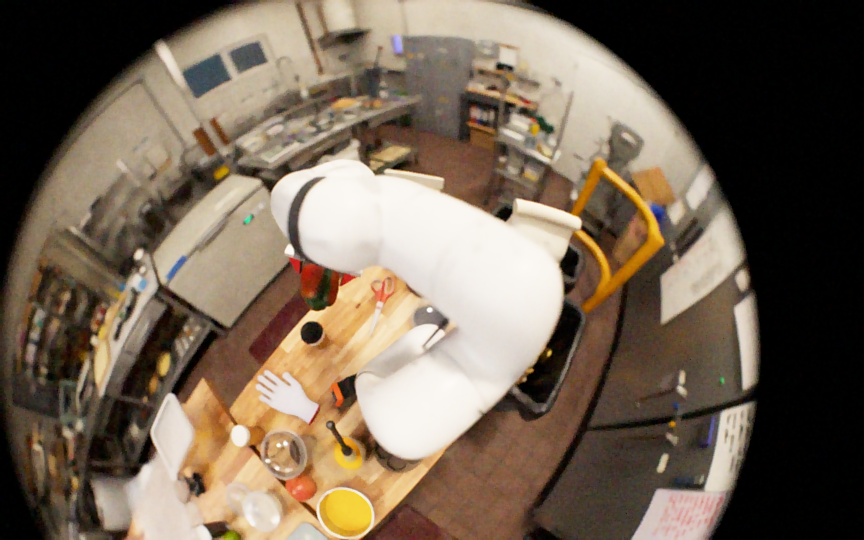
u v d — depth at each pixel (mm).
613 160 781
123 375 1034
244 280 1661
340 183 146
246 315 1888
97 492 651
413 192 146
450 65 1271
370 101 1440
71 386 798
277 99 1900
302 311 1805
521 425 1337
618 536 348
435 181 529
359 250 161
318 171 198
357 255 165
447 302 140
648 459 443
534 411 646
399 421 174
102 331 1030
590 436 978
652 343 727
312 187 151
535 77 916
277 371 706
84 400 803
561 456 1214
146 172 1331
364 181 150
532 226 431
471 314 127
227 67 946
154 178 1531
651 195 800
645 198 880
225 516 559
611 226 1566
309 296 391
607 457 726
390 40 1245
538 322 111
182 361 1567
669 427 396
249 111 1802
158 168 1455
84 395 798
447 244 125
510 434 1334
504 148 2160
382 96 1408
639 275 1092
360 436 616
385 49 1483
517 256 104
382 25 959
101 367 873
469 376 173
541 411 637
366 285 753
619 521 398
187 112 1165
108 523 597
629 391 809
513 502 1187
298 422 649
